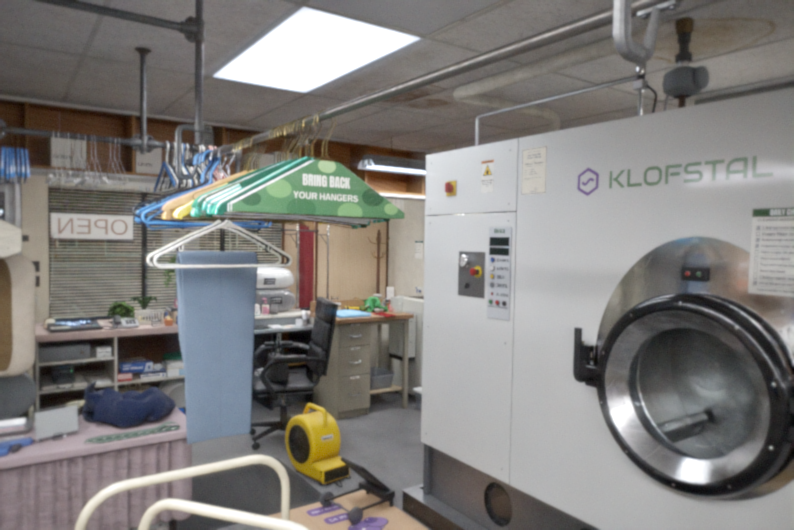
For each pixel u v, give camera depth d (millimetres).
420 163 4994
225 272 1785
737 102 1854
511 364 2700
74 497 2206
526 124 4330
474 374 2913
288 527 1323
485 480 2927
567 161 2419
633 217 2168
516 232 2664
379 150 5612
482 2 2150
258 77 3194
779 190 1756
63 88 3491
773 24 2290
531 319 2594
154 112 4123
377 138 5023
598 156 2292
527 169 2603
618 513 2234
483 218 2846
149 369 4609
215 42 2630
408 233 6720
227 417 1813
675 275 2031
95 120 4209
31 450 2136
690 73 2058
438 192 3136
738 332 1775
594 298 2316
